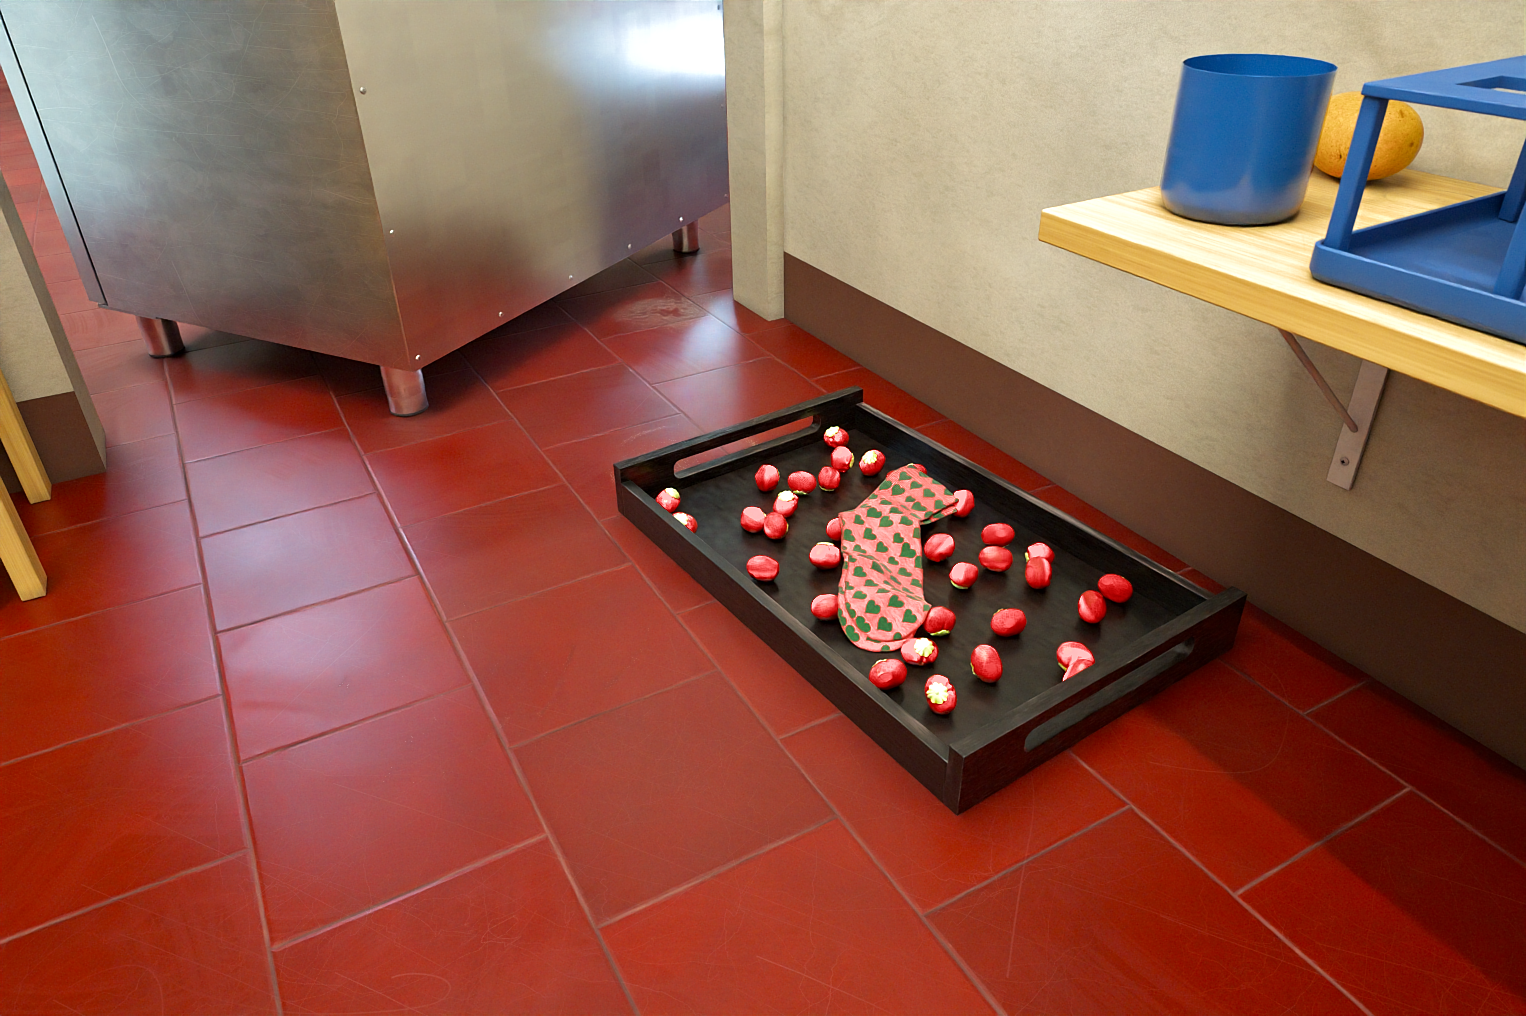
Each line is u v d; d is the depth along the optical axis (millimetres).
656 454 1172
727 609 1026
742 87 1549
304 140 1213
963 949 699
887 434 1275
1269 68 682
